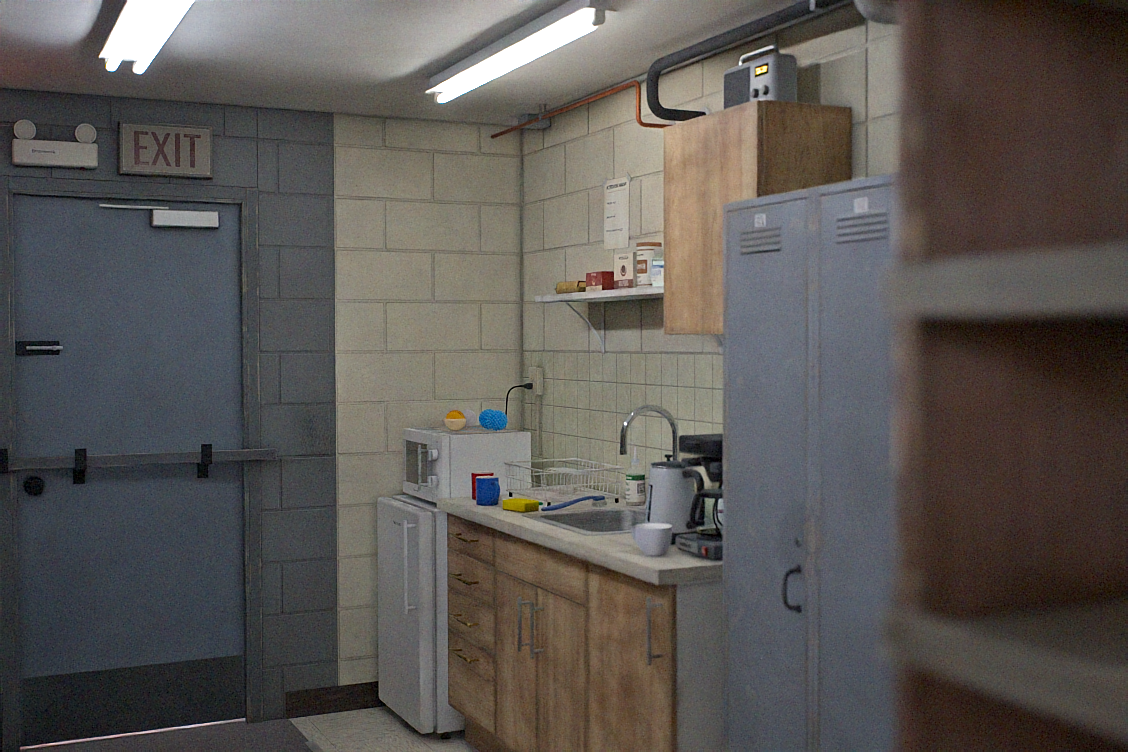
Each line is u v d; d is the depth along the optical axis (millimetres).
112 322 4699
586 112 4809
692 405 4147
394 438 5146
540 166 5192
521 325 5382
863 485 2671
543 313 5187
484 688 4303
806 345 2843
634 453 4368
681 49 3796
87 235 4656
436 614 4654
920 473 915
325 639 5040
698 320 3531
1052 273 757
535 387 5176
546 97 4713
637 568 3246
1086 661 814
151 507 4772
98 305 4677
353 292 5060
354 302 5064
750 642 3060
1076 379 980
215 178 4821
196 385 4834
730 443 3127
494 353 5327
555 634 3786
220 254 4863
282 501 4955
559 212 5034
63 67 4169
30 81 4391
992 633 893
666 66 3875
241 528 4918
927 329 915
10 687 4536
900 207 922
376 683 5131
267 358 4919
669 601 3178
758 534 3023
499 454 4776
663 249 3991
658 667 3232
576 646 3659
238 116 4852
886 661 2613
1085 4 976
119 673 4734
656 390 4359
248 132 4869
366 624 5112
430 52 3971
